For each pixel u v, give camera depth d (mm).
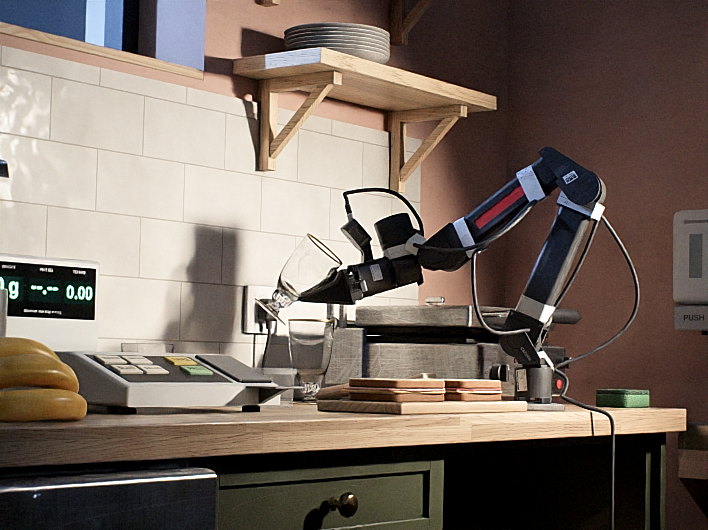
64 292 2252
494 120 3399
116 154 2464
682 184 3176
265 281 2751
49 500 1562
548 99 3383
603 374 3258
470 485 2984
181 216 2581
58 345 2241
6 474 1600
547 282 2468
